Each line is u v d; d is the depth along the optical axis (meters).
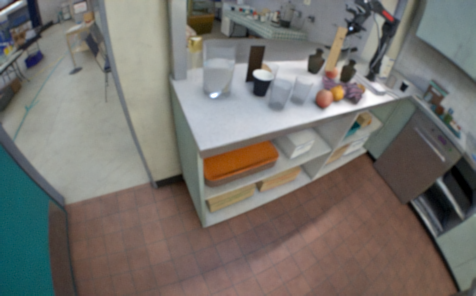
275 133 0.631
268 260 1.129
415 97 1.193
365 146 1.810
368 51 1.449
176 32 0.619
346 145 1.520
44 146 1.485
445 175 1.094
